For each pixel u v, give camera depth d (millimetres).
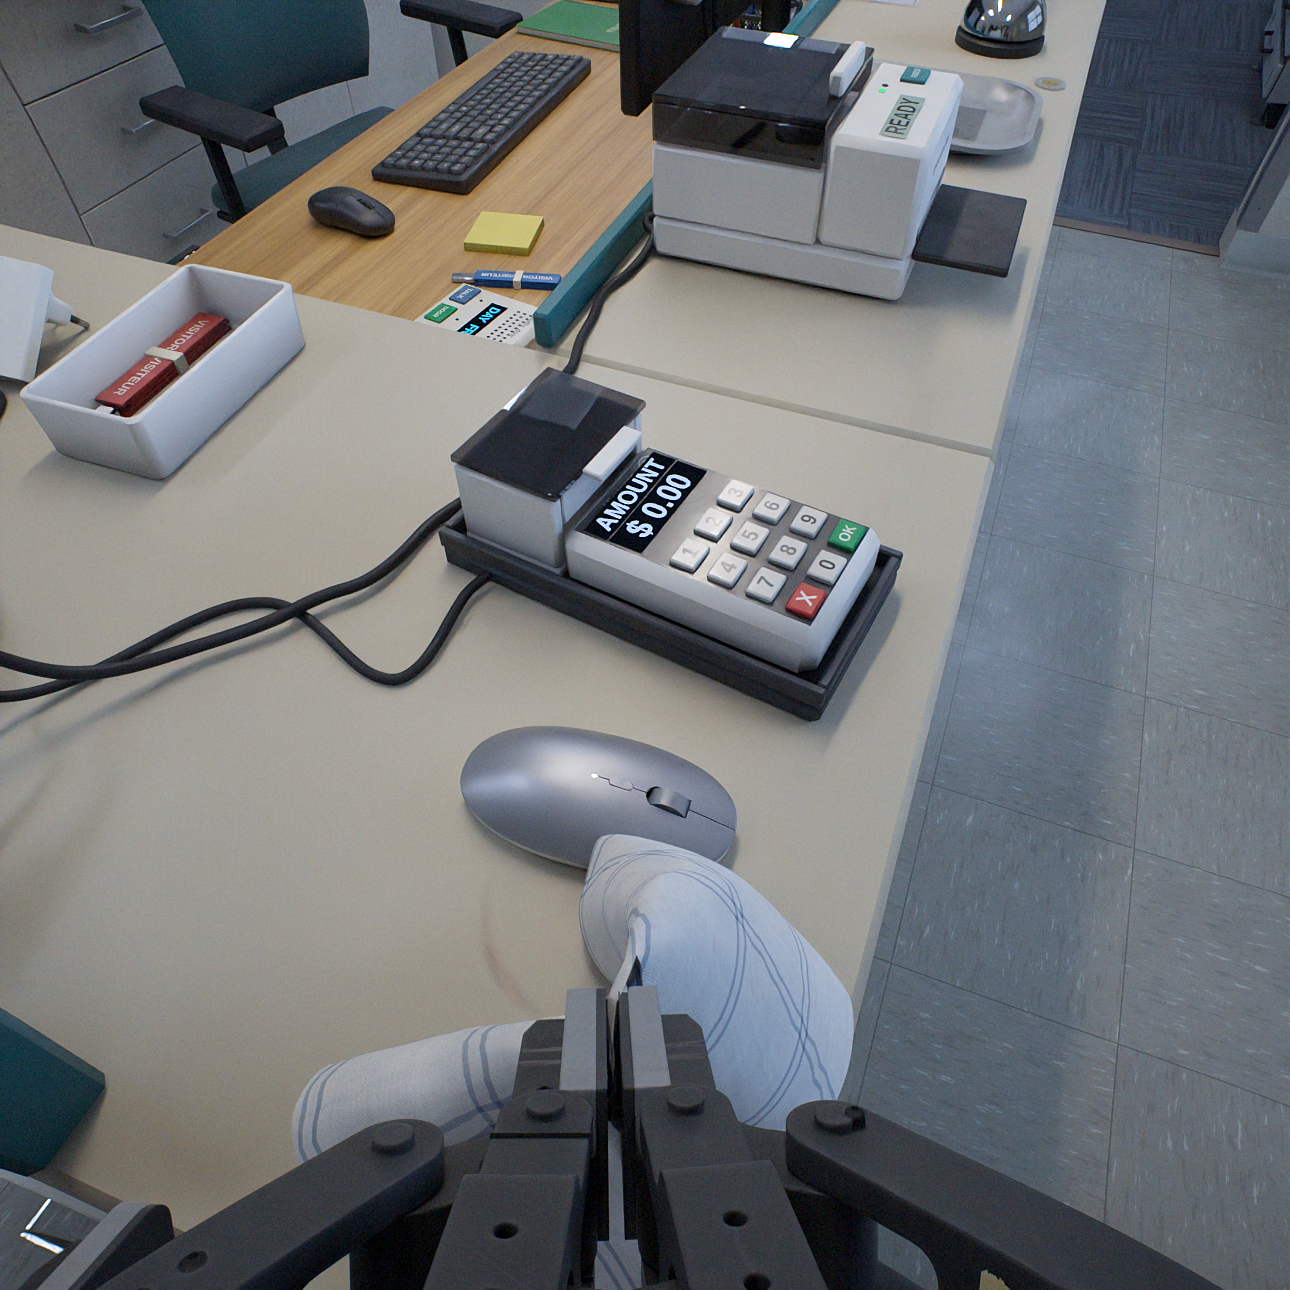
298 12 1709
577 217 1143
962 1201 102
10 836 361
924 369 565
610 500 425
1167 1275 91
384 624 432
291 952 333
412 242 1101
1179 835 1426
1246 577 1778
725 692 409
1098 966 1295
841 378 559
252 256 1079
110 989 324
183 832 363
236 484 493
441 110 1348
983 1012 1255
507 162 1239
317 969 330
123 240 2041
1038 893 1365
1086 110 3207
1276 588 1761
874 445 519
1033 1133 1158
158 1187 285
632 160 1246
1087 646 1666
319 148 1796
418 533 462
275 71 1719
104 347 517
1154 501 1915
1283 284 2475
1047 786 1481
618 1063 166
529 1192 97
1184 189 2829
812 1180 112
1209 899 1359
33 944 334
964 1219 99
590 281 601
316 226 1125
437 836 363
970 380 558
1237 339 2304
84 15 1841
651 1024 148
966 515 483
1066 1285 89
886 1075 1203
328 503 485
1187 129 3111
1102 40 3645
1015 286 628
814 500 489
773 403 546
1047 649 1661
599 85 1411
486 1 2751
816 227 591
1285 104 3051
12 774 379
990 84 824
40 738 390
